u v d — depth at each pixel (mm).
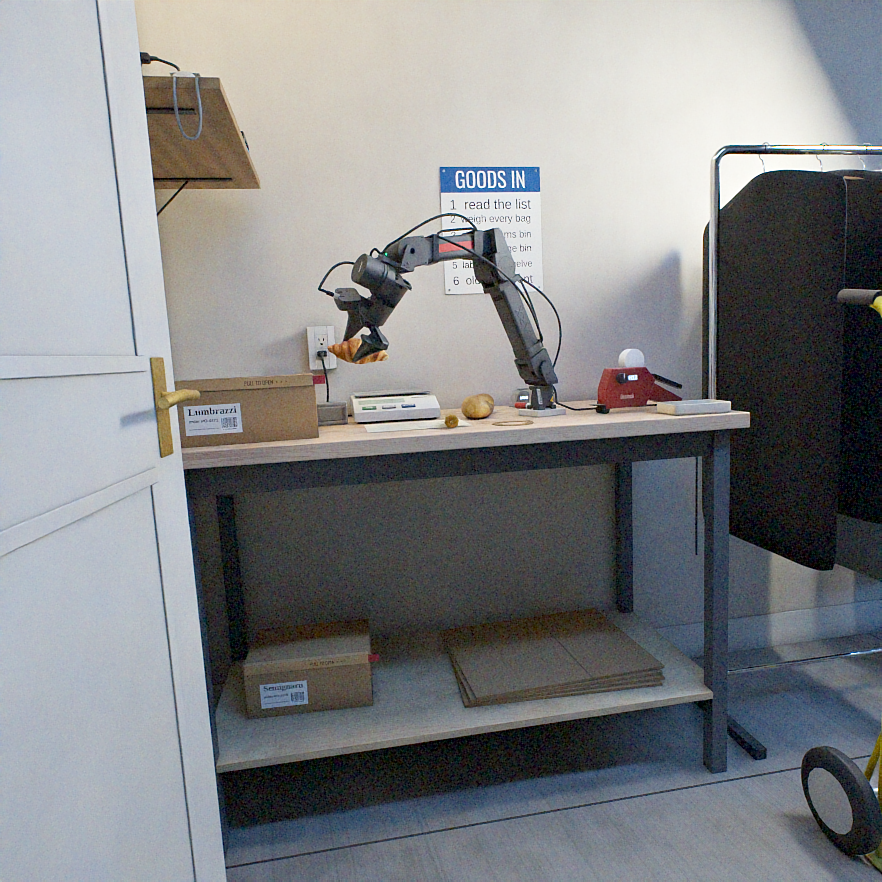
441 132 1845
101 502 779
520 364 1606
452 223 1879
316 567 1937
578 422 1426
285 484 1338
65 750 684
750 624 2219
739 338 1803
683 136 1971
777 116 2016
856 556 1830
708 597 1558
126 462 858
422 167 1848
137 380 904
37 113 695
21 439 638
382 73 1798
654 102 1942
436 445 1343
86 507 744
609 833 1420
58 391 707
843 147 1699
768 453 1718
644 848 1373
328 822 1497
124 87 913
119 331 858
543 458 1430
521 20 1846
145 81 1078
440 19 1807
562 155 1914
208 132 1298
